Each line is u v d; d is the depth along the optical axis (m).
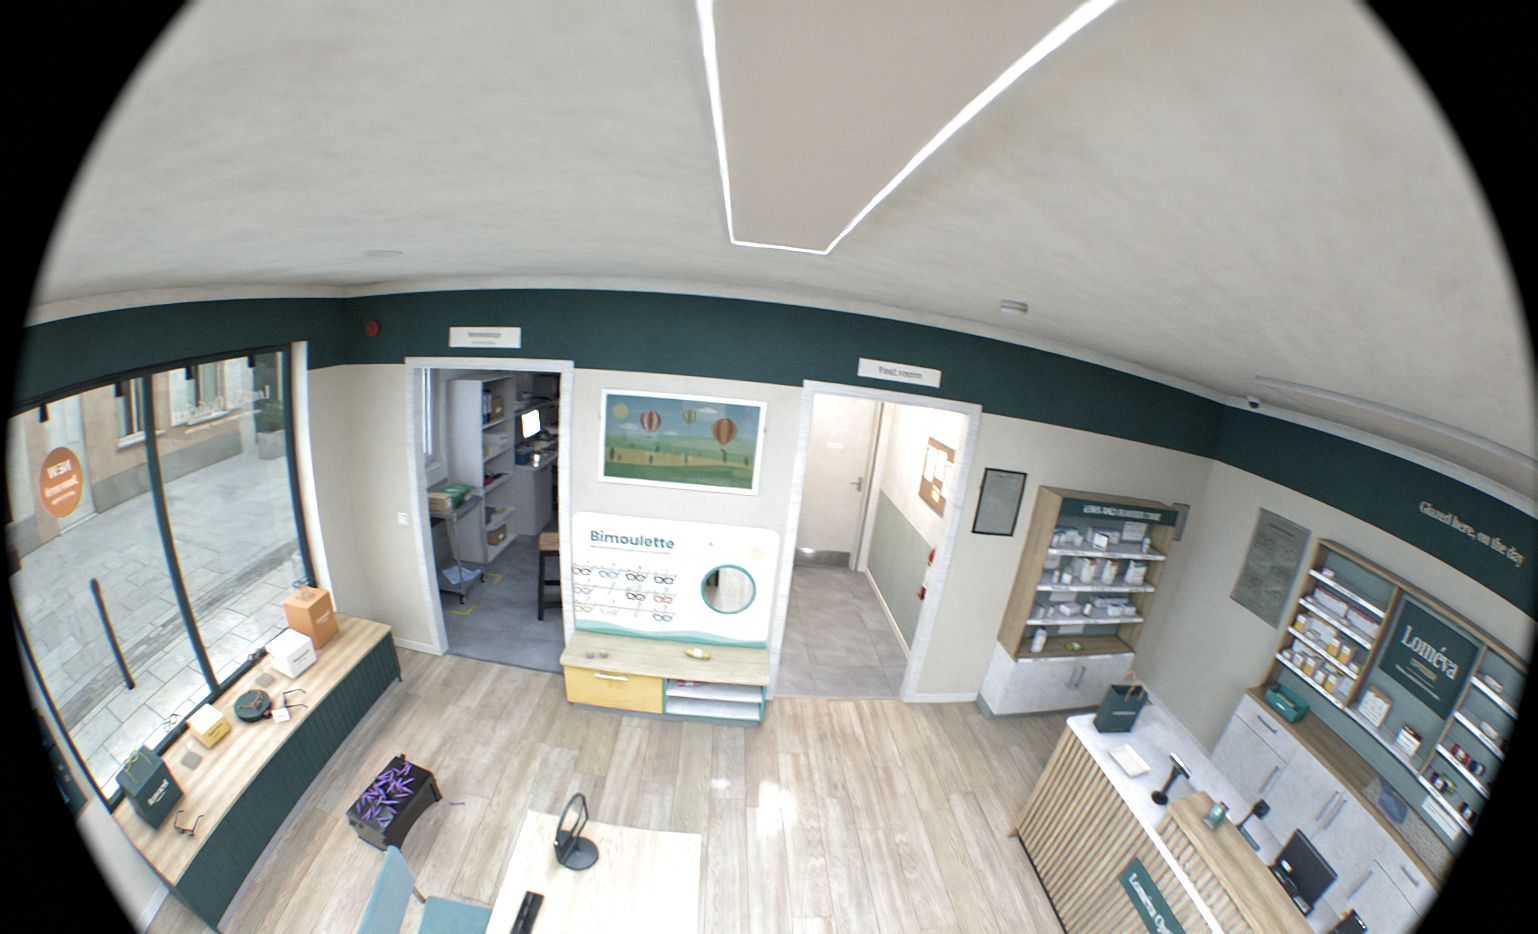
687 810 2.523
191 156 0.281
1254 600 2.719
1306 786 1.590
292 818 1.582
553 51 0.373
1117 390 3.078
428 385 4.015
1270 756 1.959
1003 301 1.818
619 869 1.416
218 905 0.774
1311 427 2.257
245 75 0.198
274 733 1.643
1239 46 0.165
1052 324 2.188
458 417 4.318
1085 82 0.320
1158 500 3.348
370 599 3.210
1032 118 0.429
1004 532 3.322
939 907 1.980
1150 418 3.150
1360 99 0.114
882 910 1.977
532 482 5.379
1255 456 2.826
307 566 2.631
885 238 1.201
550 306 2.740
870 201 0.808
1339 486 2.012
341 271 1.816
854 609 5.070
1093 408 3.107
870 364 2.954
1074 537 3.272
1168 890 1.200
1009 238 0.957
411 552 3.121
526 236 1.454
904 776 2.929
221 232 0.681
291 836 1.483
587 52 0.384
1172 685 3.446
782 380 2.959
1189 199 0.470
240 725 1.559
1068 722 2.163
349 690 2.317
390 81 0.351
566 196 0.989
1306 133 0.205
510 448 5.212
